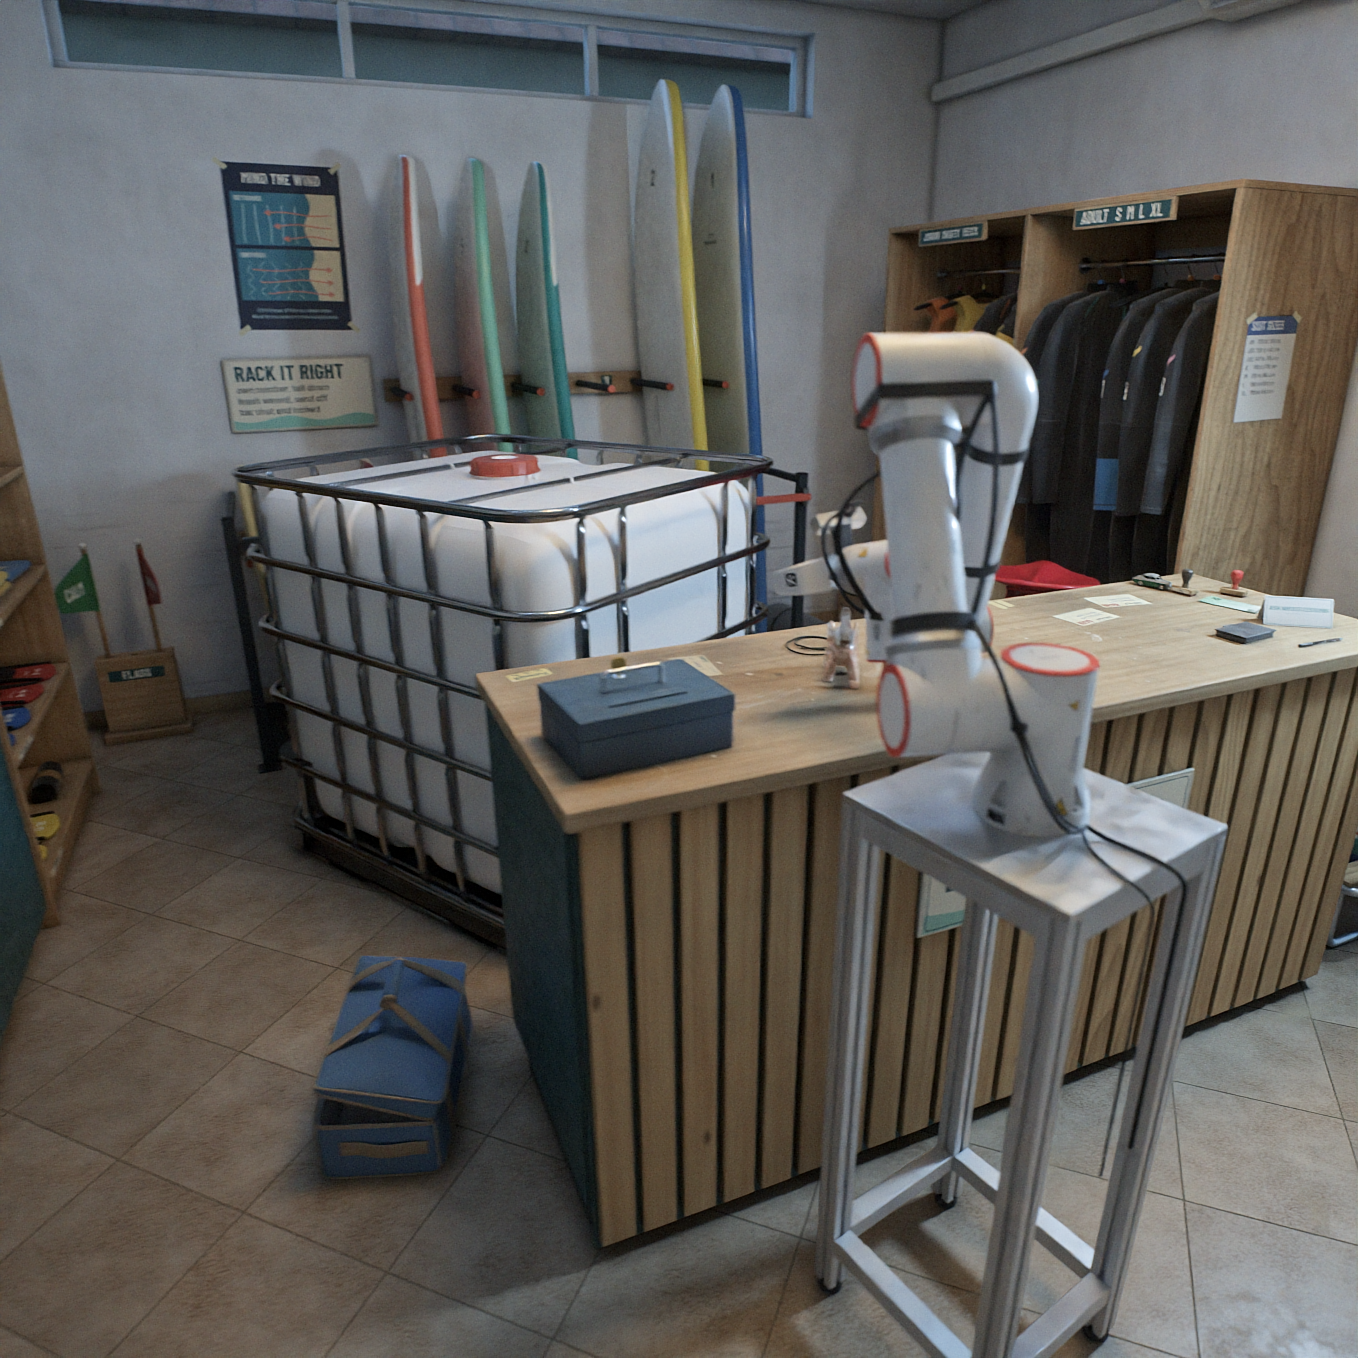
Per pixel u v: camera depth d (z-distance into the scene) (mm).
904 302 4143
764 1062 1685
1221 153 3257
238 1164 1892
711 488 2619
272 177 3589
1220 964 2162
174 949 2552
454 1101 2000
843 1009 1420
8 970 2172
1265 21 3043
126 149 3388
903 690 1148
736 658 1939
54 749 3304
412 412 3695
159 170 3447
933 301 4025
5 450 2975
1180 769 1870
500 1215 1783
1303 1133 1935
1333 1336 1539
